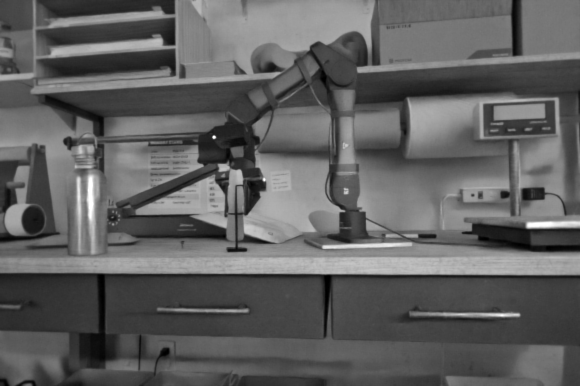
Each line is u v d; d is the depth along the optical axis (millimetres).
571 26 1028
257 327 711
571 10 1028
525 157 1352
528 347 1342
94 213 763
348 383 1421
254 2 1488
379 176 1416
